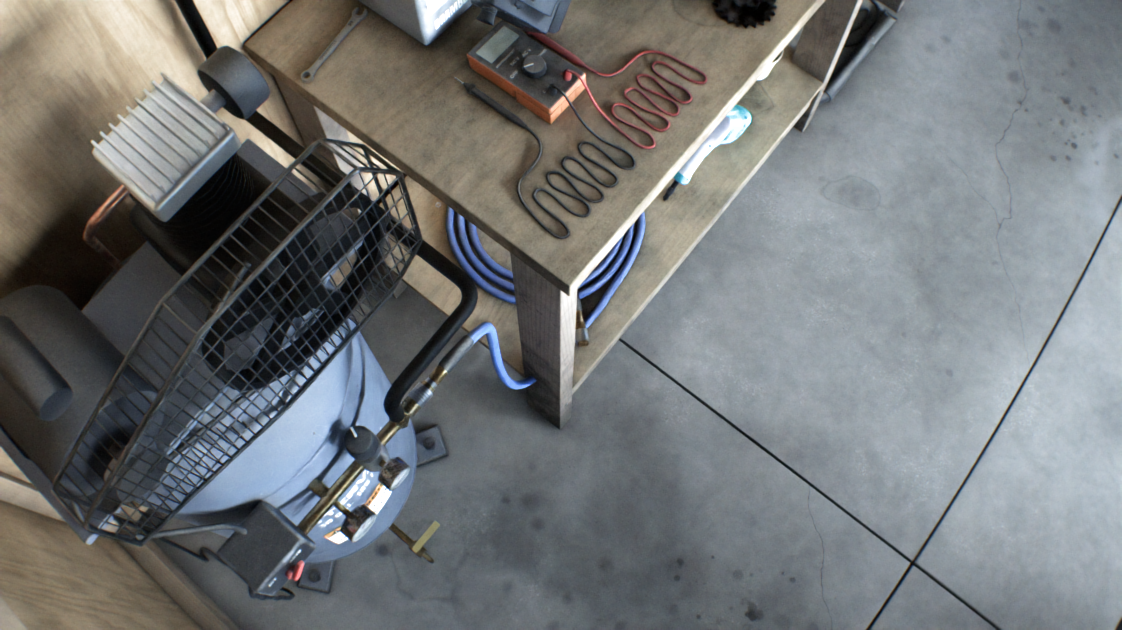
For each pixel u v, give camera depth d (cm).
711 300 211.8
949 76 232.9
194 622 178.7
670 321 210.2
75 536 162.3
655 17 130.5
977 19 239.8
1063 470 196.8
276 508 119.5
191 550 193.3
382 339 209.5
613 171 121.9
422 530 194.9
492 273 189.6
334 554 166.0
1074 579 188.1
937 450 199.1
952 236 216.9
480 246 191.5
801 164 223.7
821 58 200.0
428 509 196.4
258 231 100.3
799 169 223.2
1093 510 193.3
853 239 216.8
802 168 223.3
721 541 193.4
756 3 129.4
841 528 193.8
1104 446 198.4
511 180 121.6
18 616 108.2
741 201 220.3
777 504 195.8
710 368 206.4
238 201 96.1
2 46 94.3
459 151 123.2
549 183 121.1
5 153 104.6
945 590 188.6
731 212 219.4
